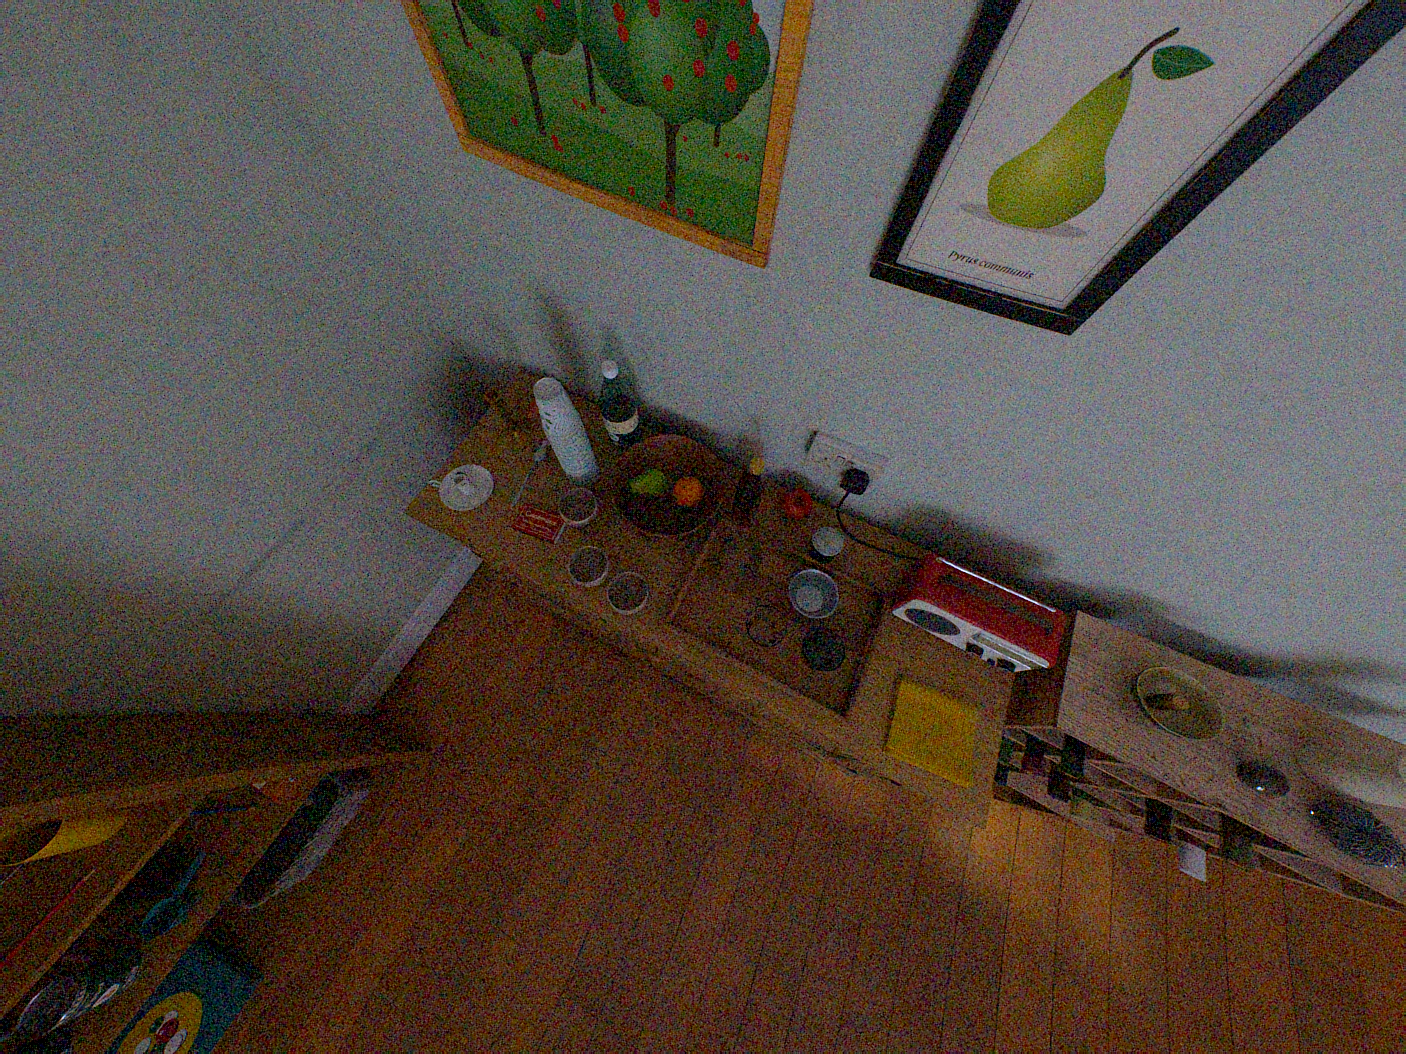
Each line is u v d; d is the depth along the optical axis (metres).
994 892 1.640
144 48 0.800
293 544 1.285
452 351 1.465
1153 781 0.995
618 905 1.618
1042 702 0.987
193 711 1.275
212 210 0.907
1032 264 0.576
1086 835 1.702
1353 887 0.939
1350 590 0.789
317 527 1.321
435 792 1.742
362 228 1.116
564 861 1.661
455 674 1.888
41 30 0.736
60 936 1.007
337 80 0.861
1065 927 1.616
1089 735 0.924
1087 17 0.431
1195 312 0.565
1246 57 0.421
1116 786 1.067
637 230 0.796
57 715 1.055
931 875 1.651
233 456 1.081
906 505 1.077
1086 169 0.497
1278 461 0.666
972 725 0.998
